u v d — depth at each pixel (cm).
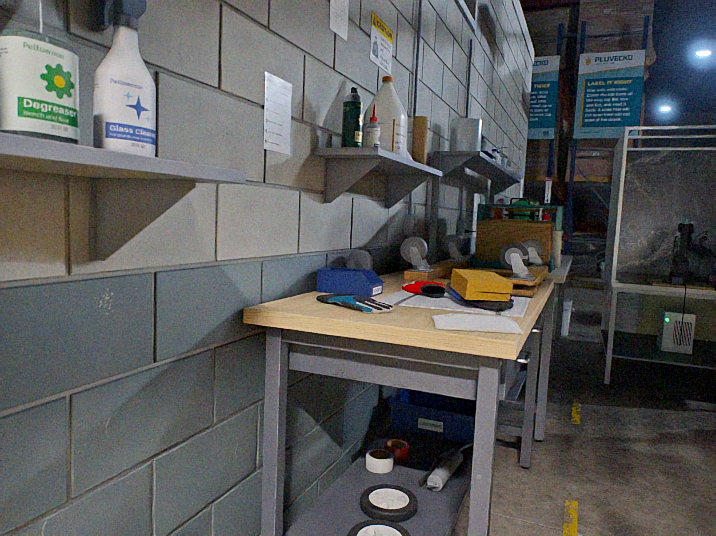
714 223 457.7
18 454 87.6
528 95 702.9
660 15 1324.3
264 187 148.2
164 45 110.1
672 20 1240.7
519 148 658.8
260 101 143.0
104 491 104.7
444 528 168.2
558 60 975.6
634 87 932.7
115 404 105.5
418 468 207.9
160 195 91.7
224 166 131.0
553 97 983.2
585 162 990.4
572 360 466.0
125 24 84.2
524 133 694.8
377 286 173.9
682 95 1950.2
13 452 86.8
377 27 213.1
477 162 318.9
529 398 252.3
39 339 89.5
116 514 108.0
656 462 269.4
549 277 275.0
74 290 95.0
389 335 126.1
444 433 235.3
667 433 308.4
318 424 192.9
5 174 82.2
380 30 216.2
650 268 478.0
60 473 95.2
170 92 112.6
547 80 984.6
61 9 88.5
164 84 110.8
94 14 94.0
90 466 101.1
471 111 387.2
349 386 215.5
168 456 120.8
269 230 152.1
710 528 211.6
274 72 148.1
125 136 84.1
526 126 709.3
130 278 106.5
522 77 637.3
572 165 980.0
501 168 356.8
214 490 137.7
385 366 138.9
